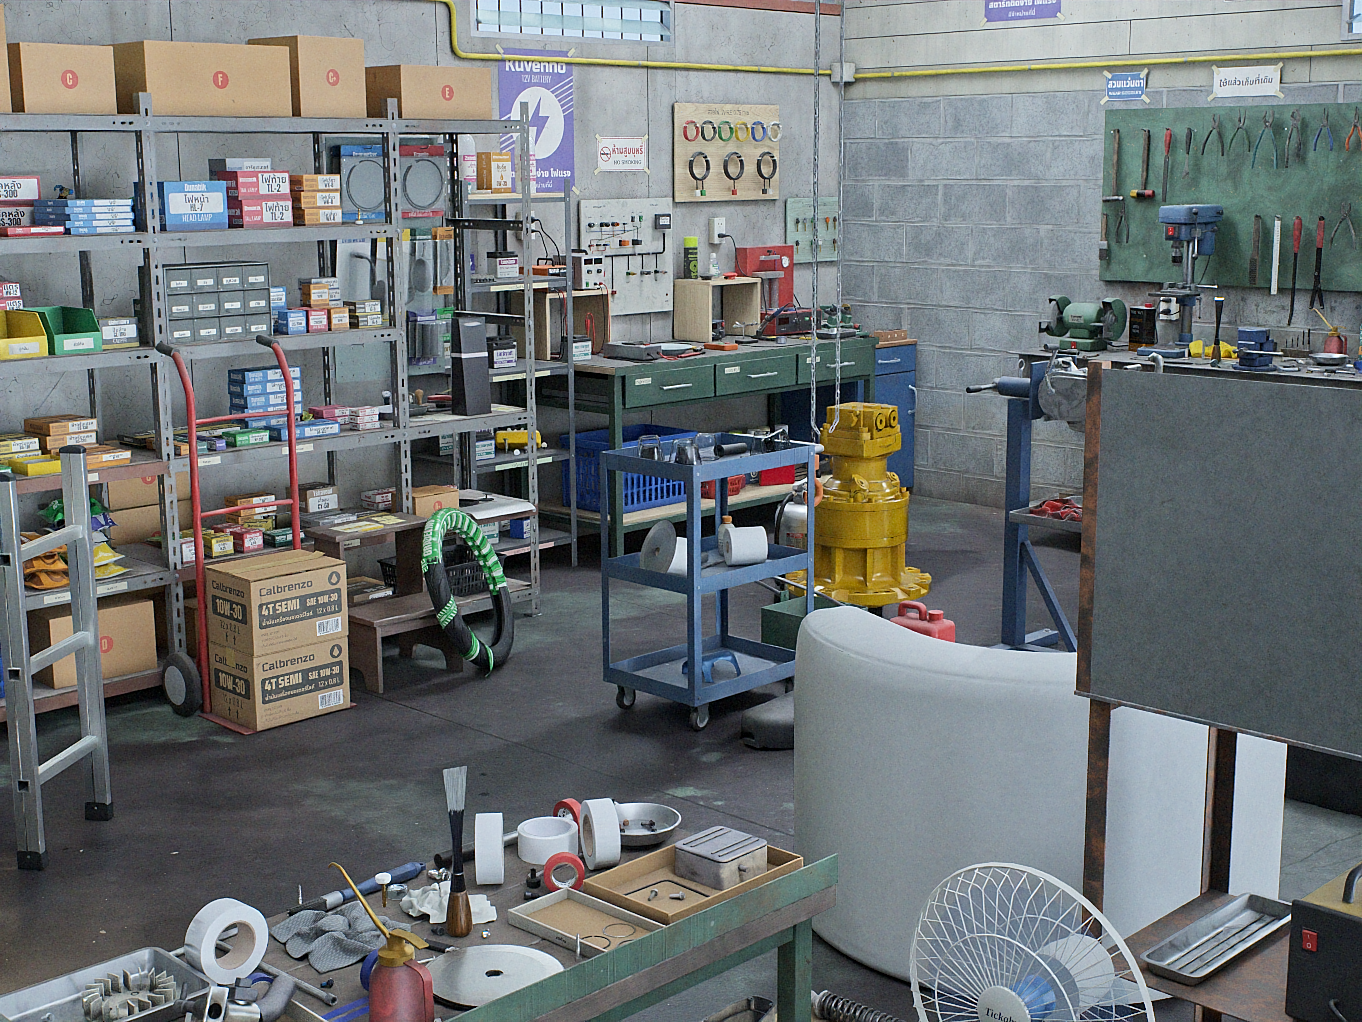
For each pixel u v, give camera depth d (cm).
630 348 758.4
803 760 391.3
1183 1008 361.7
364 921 266.8
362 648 583.6
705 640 589.8
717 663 576.2
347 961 258.9
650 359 761.6
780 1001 288.7
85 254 574.4
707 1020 335.8
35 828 435.2
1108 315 773.0
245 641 538.3
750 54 861.3
